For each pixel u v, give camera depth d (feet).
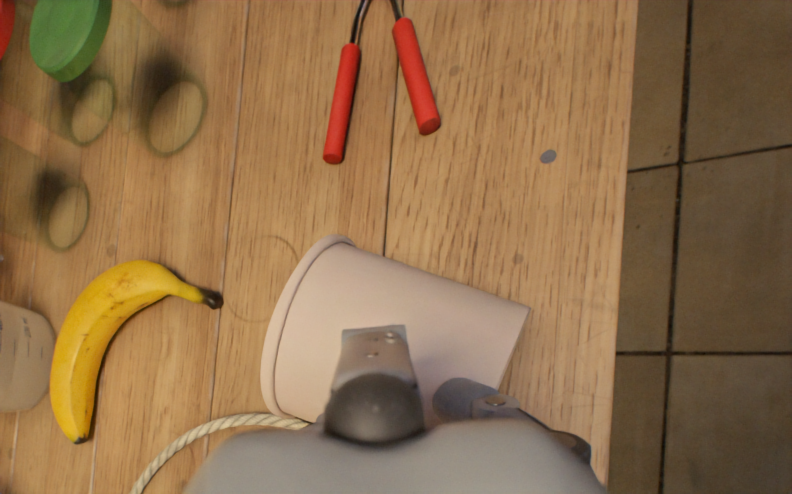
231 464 0.194
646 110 3.146
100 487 1.258
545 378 0.752
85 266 1.358
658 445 2.983
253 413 1.007
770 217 2.801
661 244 3.051
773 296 2.768
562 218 0.756
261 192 1.061
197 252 1.145
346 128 0.942
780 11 2.828
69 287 1.389
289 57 1.050
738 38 2.932
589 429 0.717
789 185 2.769
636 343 3.080
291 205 1.019
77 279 1.373
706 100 2.992
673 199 3.037
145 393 1.198
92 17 0.881
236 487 0.182
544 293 0.761
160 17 1.275
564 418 0.735
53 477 1.362
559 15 0.779
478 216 0.822
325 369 0.634
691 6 3.069
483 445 0.178
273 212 1.041
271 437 0.206
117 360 1.259
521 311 0.591
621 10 0.736
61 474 1.344
